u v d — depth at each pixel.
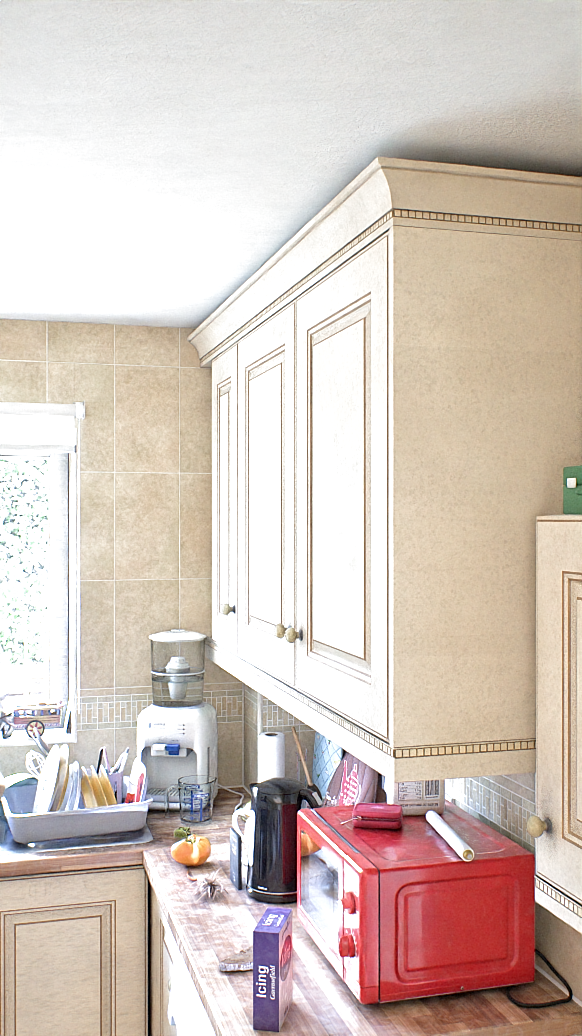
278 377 2.546
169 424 3.500
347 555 2.044
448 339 1.834
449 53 1.438
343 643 2.068
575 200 1.884
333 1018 1.912
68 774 3.025
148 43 1.408
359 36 1.387
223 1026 1.882
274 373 2.582
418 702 1.818
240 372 2.939
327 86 1.549
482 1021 1.900
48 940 2.845
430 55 1.445
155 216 2.218
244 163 1.886
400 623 1.809
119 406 3.454
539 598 1.761
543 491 1.885
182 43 1.408
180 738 3.233
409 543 1.814
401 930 1.960
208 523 3.536
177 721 3.238
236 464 2.988
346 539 2.050
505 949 2.017
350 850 2.052
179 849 2.722
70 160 1.869
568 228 1.899
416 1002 1.975
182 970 2.273
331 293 2.139
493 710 1.857
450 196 1.824
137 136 1.752
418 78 1.520
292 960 2.163
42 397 3.386
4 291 2.952
